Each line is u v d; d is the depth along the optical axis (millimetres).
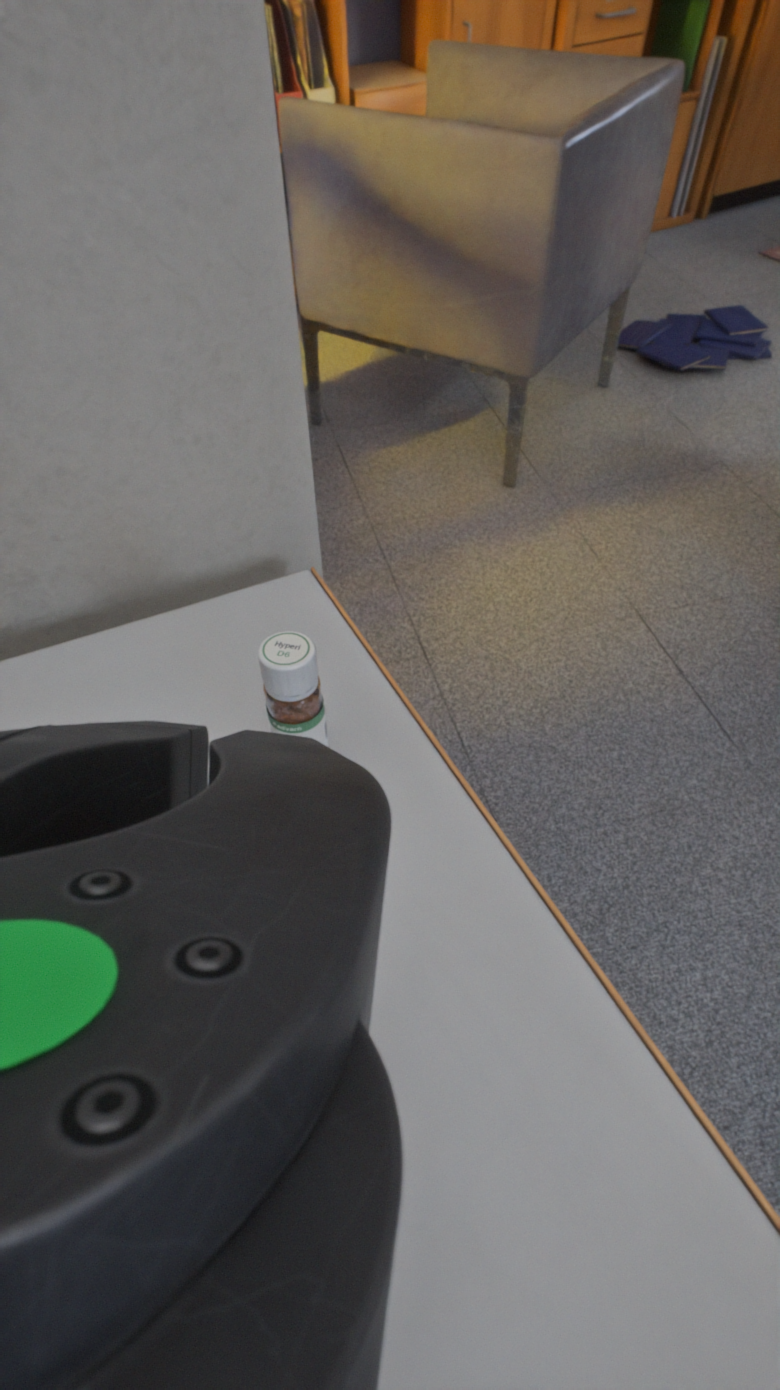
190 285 292
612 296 2046
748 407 2302
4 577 337
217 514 362
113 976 59
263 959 64
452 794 283
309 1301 51
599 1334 183
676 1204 199
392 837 271
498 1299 187
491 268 1694
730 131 3129
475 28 2537
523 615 1710
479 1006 231
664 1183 202
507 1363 180
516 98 1981
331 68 2512
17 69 237
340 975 64
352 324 1976
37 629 361
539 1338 182
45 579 346
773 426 2226
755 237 3181
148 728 138
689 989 1148
